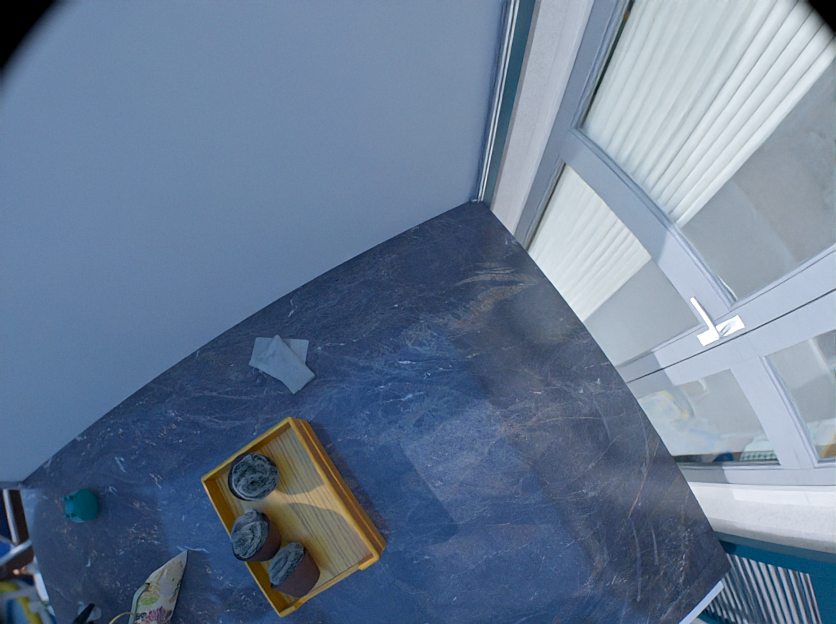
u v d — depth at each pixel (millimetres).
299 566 502
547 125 862
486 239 878
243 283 697
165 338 671
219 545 632
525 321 803
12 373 406
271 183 525
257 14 275
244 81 345
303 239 697
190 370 764
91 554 592
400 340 788
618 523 649
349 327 799
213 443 708
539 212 1212
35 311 374
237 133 407
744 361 662
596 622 576
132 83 254
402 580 621
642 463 690
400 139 598
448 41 443
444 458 704
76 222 335
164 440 705
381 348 782
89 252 386
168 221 453
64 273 375
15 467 574
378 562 633
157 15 208
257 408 736
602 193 864
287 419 622
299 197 590
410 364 770
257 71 344
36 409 516
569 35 596
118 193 354
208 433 715
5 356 372
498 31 458
